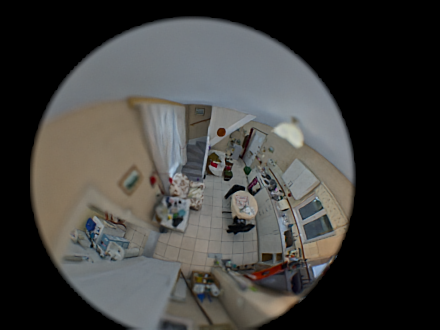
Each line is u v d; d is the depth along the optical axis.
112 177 0.533
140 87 0.293
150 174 1.188
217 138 2.172
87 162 0.271
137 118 0.632
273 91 0.149
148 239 1.565
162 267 0.884
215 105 1.487
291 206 1.056
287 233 0.849
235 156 4.320
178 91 0.562
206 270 1.118
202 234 1.785
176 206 1.449
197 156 2.983
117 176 0.592
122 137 0.545
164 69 0.157
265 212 1.593
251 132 3.143
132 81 0.180
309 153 0.601
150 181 1.201
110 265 0.350
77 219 0.166
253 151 3.387
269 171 2.179
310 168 0.611
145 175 1.064
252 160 3.424
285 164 1.438
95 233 0.689
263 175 2.136
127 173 0.711
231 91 0.408
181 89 0.502
